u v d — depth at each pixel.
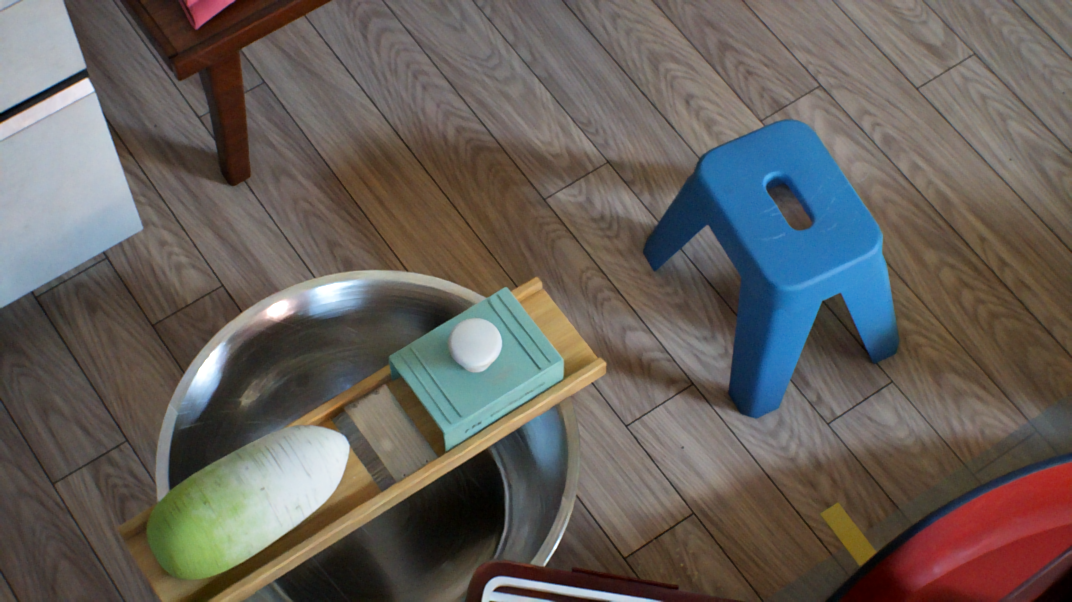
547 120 2.276
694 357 2.126
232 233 2.204
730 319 2.148
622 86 2.299
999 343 2.132
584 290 2.167
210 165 2.248
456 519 2.034
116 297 2.165
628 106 2.285
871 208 2.216
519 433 2.024
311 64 2.316
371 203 2.223
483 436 1.901
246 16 1.970
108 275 2.179
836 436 2.079
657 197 2.225
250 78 2.307
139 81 2.306
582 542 2.023
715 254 2.188
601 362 1.939
